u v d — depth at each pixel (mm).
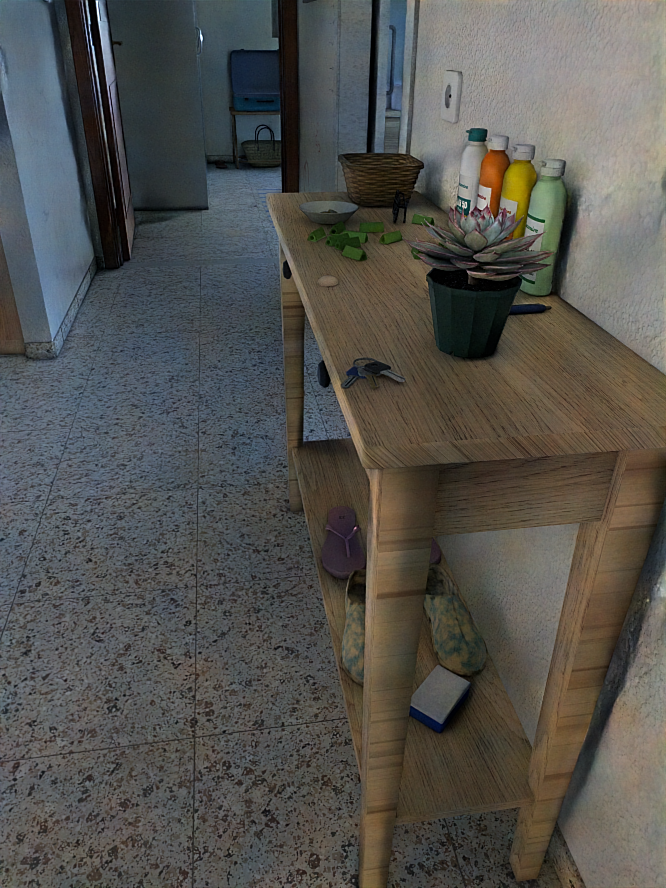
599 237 824
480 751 1009
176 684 1353
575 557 773
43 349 2665
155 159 4780
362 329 809
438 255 699
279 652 1426
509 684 1206
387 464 587
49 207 2762
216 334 2928
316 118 2945
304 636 1465
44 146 2749
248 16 6235
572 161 874
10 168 2344
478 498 672
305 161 3387
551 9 901
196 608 1534
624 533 703
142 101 4593
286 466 2040
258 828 1110
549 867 1063
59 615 1509
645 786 807
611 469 680
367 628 766
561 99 891
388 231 1214
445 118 1303
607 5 776
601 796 912
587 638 779
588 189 841
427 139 1454
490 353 747
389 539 659
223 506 1864
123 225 3746
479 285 725
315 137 3010
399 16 3351
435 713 1026
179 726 1272
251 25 6273
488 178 1028
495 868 1061
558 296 920
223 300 3301
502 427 610
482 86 1144
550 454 608
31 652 1419
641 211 740
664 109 691
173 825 1113
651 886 809
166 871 1051
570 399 658
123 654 1417
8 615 1509
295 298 1547
